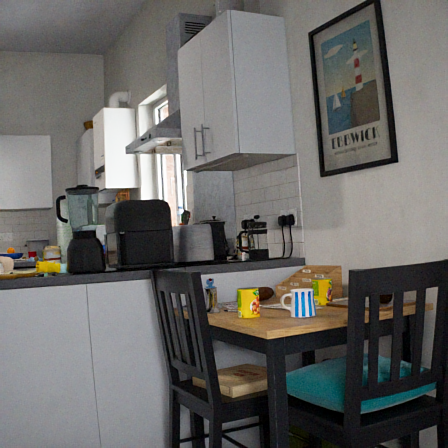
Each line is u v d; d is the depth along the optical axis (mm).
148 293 2404
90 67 5974
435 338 1651
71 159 5847
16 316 2155
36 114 5698
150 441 2368
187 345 2012
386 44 2163
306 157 2714
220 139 2783
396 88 2134
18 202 5269
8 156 5243
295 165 2785
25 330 2168
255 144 2692
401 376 1693
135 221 2473
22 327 2163
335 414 1697
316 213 2662
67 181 5818
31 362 2170
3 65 5556
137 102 4990
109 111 4925
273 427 1723
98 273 2321
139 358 2370
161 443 2389
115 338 2330
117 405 2315
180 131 3242
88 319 2284
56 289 2233
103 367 2299
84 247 2336
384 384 1581
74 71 5894
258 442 2599
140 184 4983
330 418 1662
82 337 2268
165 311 2167
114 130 4938
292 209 2810
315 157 2648
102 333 2306
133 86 5085
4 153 5226
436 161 1973
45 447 2168
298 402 1862
